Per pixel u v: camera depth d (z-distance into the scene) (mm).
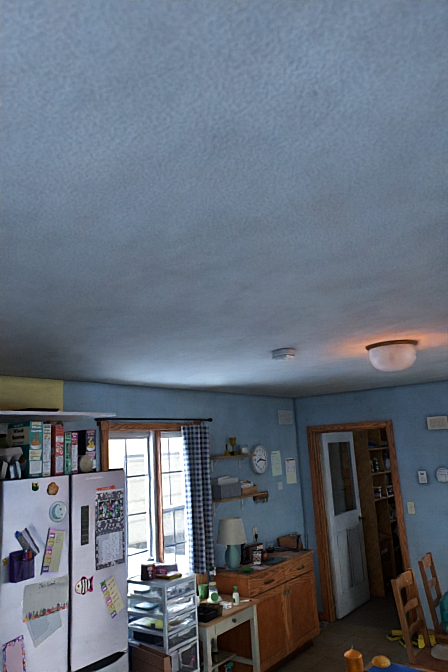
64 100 821
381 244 1504
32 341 2467
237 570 4564
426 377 4974
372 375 4573
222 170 1052
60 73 764
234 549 4603
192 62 757
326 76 803
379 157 1041
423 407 5406
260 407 5716
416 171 1105
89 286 1719
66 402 3739
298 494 6046
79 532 2860
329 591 5803
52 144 933
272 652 4486
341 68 788
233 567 4569
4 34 691
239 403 5416
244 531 4662
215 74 784
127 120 878
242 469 5270
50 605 2659
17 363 3000
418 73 810
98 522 2968
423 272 1785
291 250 1507
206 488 4614
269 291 1895
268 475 5622
